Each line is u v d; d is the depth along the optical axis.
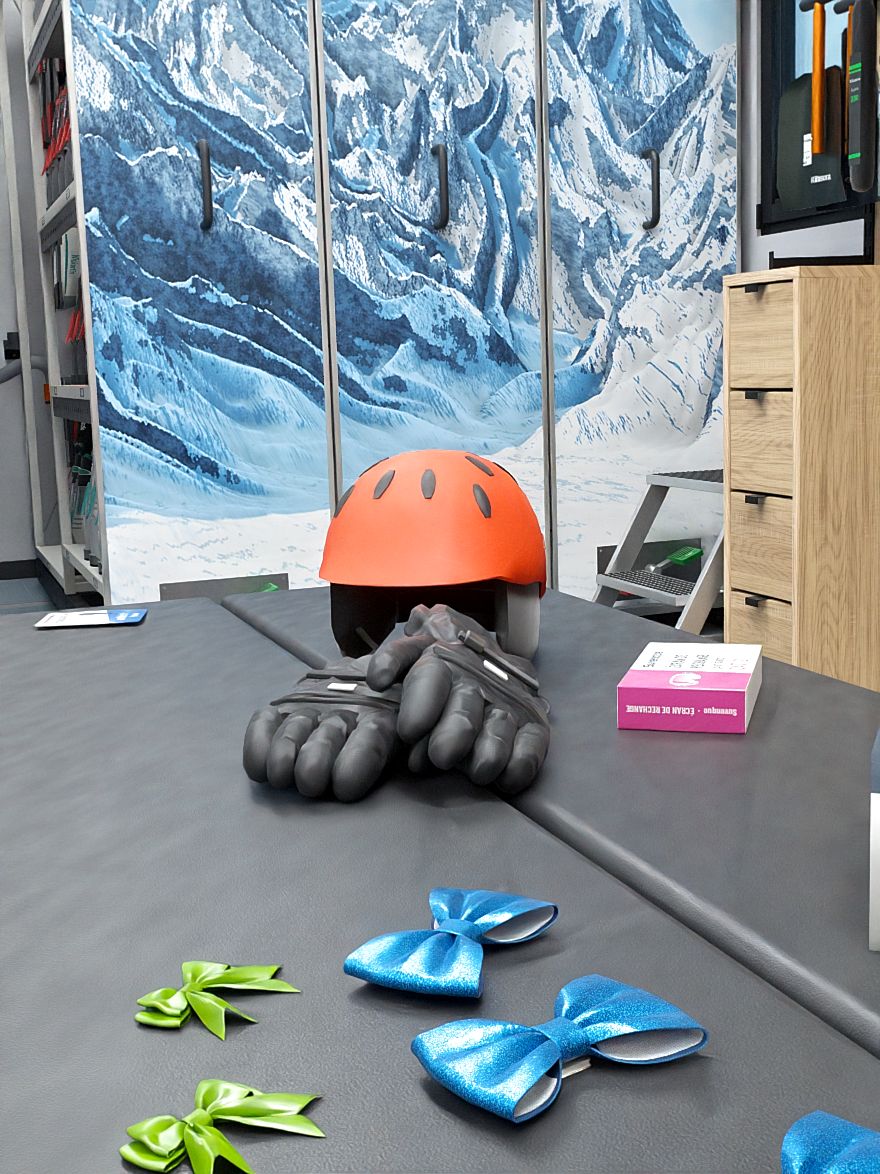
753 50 3.575
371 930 0.750
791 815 0.912
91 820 0.952
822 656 2.854
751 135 3.615
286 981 0.692
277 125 3.197
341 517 1.338
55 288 4.521
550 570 3.573
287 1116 0.560
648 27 3.476
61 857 0.881
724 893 0.785
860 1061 0.594
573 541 3.587
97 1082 0.599
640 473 3.627
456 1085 0.561
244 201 3.193
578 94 3.436
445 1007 0.658
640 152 3.512
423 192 3.334
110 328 3.128
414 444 3.407
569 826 0.917
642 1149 0.534
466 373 3.429
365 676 1.107
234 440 3.255
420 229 3.343
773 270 2.796
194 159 3.144
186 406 3.208
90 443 4.560
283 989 0.679
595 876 0.817
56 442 4.062
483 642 1.106
